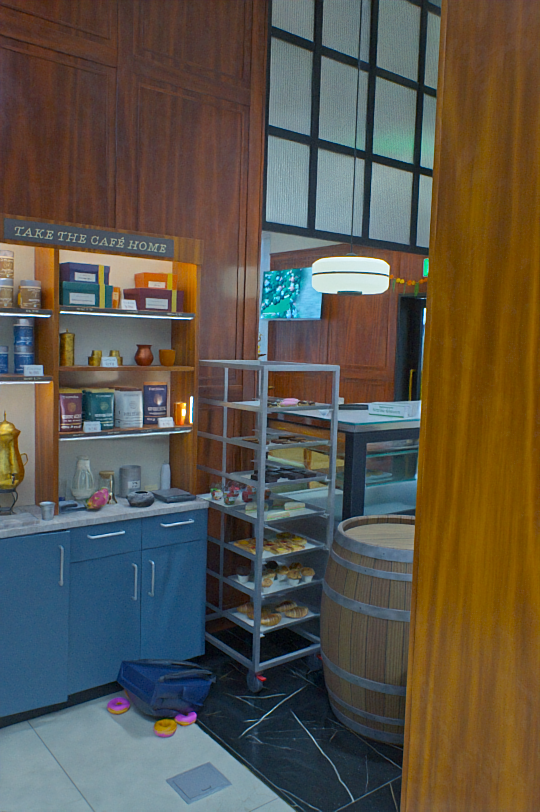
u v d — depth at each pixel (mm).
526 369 1720
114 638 3188
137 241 3176
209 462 3906
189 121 3631
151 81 3478
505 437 1773
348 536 3028
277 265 7969
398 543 3075
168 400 3661
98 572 3108
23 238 2860
